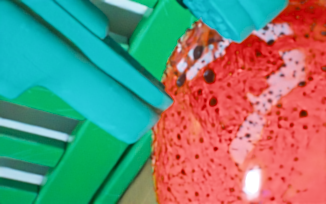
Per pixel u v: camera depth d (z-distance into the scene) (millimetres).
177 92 121
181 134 119
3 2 71
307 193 113
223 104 113
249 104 111
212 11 93
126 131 94
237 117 112
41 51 77
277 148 111
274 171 112
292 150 110
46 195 267
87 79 84
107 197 273
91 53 82
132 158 259
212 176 115
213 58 116
